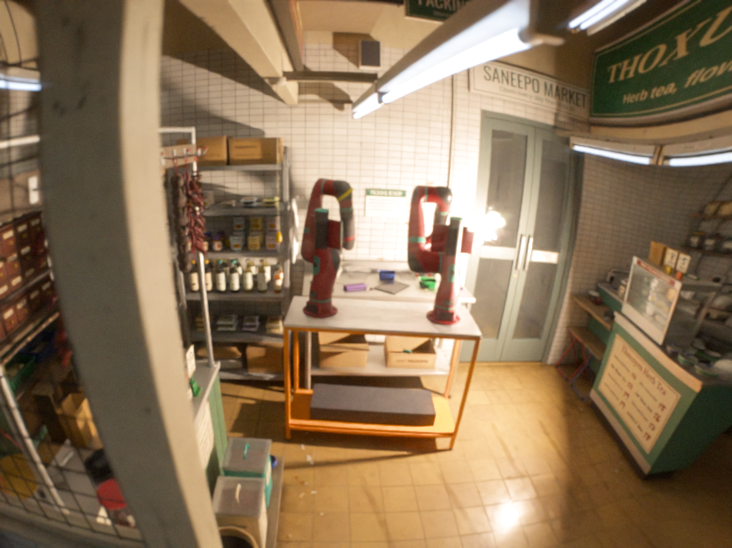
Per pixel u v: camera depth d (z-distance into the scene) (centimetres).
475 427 272.6
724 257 253.0
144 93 27.8
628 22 208.6
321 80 142.3
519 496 210.1
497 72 236.8
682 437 174.7
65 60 22.3
